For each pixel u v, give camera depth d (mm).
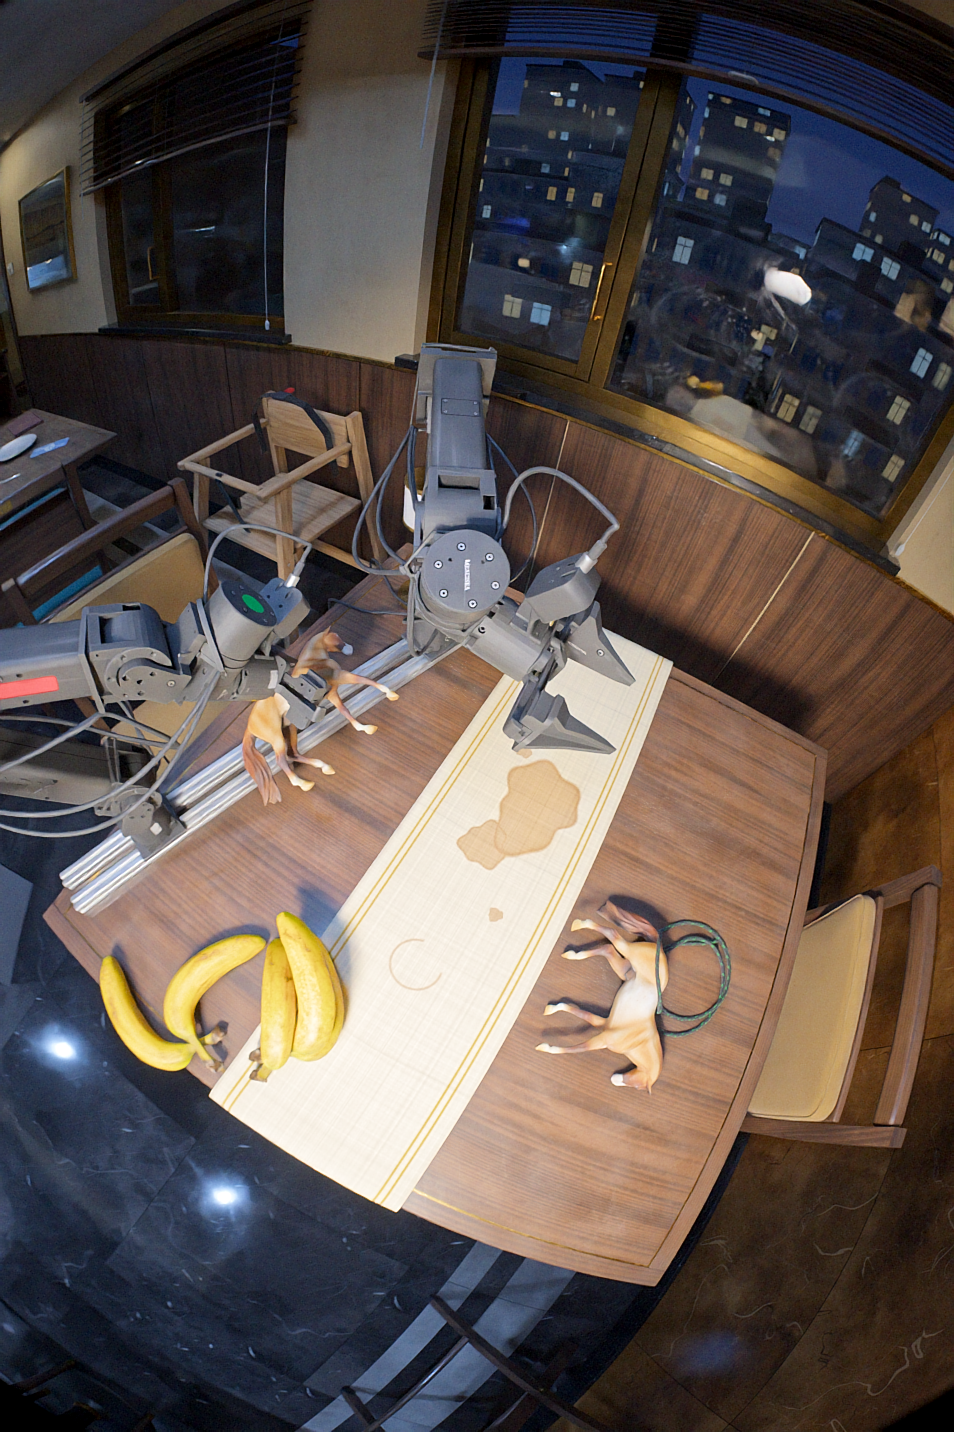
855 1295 223
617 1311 575
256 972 493
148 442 1990
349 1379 362
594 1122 431
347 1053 455
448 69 536
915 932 495
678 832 673
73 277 1354
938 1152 356
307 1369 364
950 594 875
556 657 434
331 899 562
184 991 431
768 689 1350
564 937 570
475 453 442
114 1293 368
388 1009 493
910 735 1158
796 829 694
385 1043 468
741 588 1193
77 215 1089
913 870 919
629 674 477
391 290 1056
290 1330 459
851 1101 648
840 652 1144
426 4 368
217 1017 451
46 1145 619
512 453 1258
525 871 616
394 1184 364
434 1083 447
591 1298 611
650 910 600
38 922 1008
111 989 411
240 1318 450
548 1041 490
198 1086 875
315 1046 404
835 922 635
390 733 714
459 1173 383
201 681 410
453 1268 670
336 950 525
